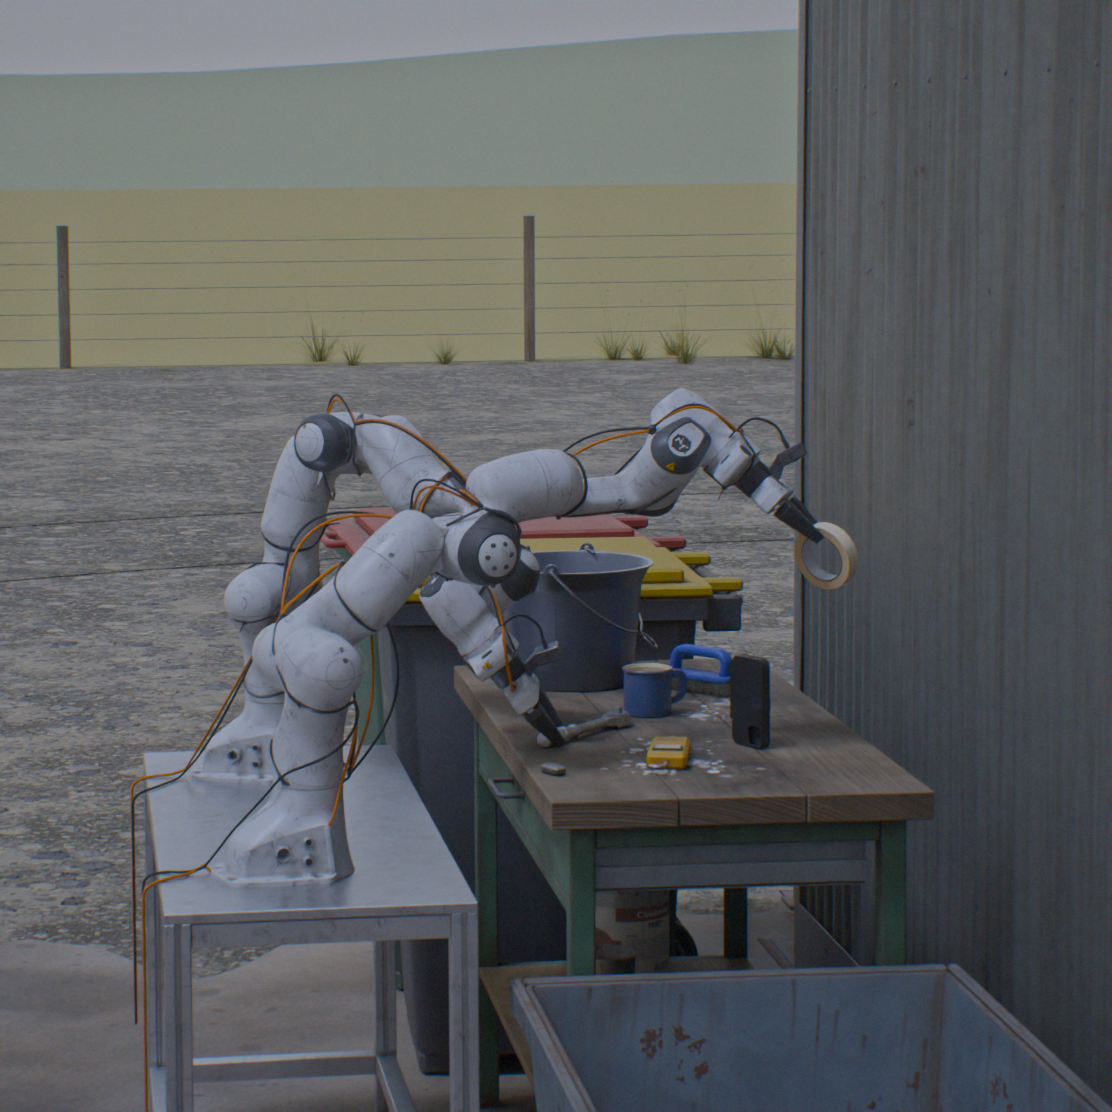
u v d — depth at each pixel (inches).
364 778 211.49
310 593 211.97
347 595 182.42
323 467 203.97
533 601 215.73
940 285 214.36
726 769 189.31
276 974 266.54
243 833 182.33
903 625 226.09
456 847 233.49
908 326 223.21
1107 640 181.08
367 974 266.26
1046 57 191.23
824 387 250.10
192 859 187.79
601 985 179.27
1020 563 198.04
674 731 201.74
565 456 188.73
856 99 238.45
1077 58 185.36
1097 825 184.66
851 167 239.43
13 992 261.96
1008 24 199.52
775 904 289.81
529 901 234.70
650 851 184.72
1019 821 199.89
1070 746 189.87
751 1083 180.45
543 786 184.43
